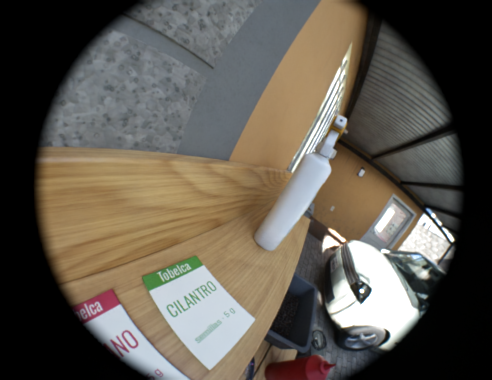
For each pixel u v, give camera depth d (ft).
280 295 0.512
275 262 0.713
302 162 0.651
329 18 0.408
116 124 0.196
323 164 0.585
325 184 10.028
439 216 4.188
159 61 0.184
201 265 0.484
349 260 4.337
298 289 1.647
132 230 0.303
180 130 0.345
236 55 0.313
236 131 0.552
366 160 8.034
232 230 0.807
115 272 0.267
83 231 0.169
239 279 0.518
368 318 2.087
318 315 3.776
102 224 0.213
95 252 0.209
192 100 0.315
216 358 0.193
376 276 3.035
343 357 1.915
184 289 0.360
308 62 0.604
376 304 2.141
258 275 0.581
